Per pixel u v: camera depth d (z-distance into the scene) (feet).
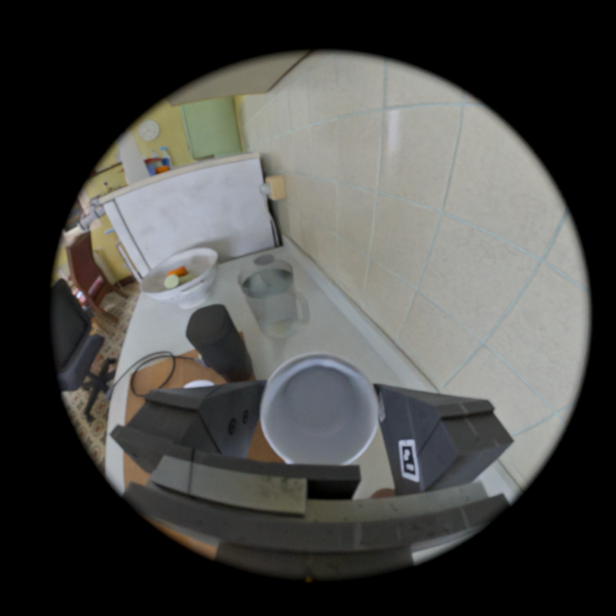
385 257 0.973
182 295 1.449
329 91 0.749
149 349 1.381
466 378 0.742
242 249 2.483
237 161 1.792
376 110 0.611
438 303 0.769
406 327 1.018
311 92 0.863
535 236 0.364
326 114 0.865
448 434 0.175
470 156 0.423
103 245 6.136
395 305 1.040
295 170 1.508
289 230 2.271
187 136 2.547
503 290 0.503
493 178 0.399
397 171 0.686
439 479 0.178
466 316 0.663
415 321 0.938
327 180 1.162
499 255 0.479
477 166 0.422
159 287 1.692
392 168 0.700
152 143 4.957
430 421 0.211
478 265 0.555
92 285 5.056
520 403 0.522
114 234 6.182
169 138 5.165
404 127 0.555
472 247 0.552
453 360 0.786
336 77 0.659
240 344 1.028
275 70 0.859
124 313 6.180
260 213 2.289
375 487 0.755
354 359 1.279
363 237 1.072
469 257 0.575
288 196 1.886
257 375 1.218
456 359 0.768
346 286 1.492
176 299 1.452
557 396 0.391
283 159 1.636
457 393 0.812
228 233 2.263
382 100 0.558
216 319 0.865
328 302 1.701
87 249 4.737
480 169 0.419
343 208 1.132
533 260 0.391
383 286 1.077
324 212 1.360
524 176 0.323
